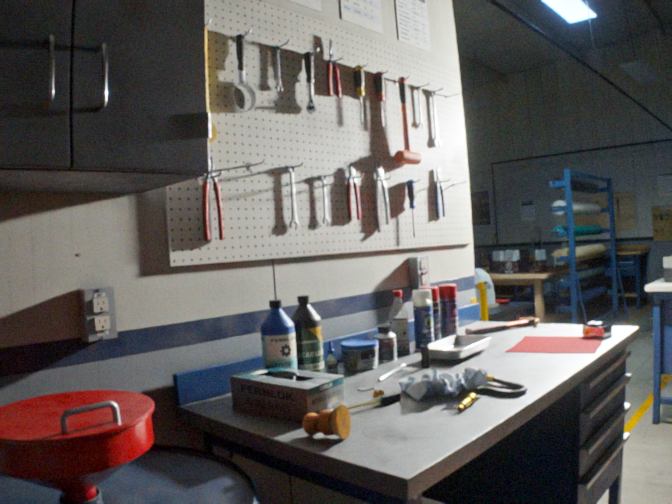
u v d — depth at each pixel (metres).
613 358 1.684
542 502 1.524
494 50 8.370
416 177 2.046
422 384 1.243
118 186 1.107
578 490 1.451
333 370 1.531
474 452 0.956
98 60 0.880
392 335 1.671
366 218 1.828
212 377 1.352
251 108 1.468
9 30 0.764
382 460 0.890
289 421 1.135
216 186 1.384
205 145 1.041
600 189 7.052
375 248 1.856
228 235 1.425
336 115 1.758
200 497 0.853
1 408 0.810
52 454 0.671
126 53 0.919
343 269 1.756
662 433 2.958
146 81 0.949
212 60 1.399
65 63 0.836
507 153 9.848
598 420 1.572
